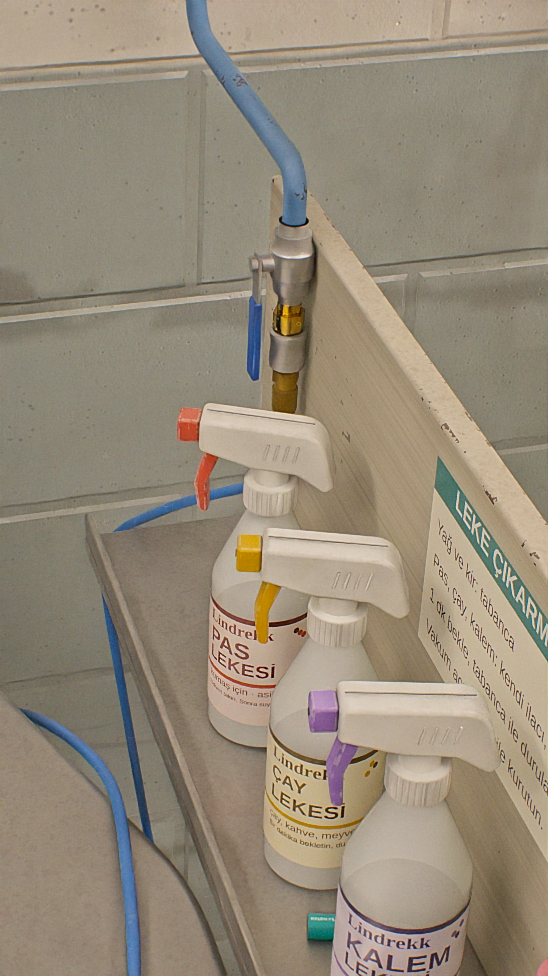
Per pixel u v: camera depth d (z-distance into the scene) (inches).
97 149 57.63
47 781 47.90
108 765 72.25
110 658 69.29
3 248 58.59
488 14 59.05
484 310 65.41
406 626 44.84
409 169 61.32
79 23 55.23
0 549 65.00
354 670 41.46
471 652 40.76
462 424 40.76
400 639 45.40
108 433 63.64
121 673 61.36
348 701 35.87
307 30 57.49
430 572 42.62
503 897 40.94
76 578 66.70
